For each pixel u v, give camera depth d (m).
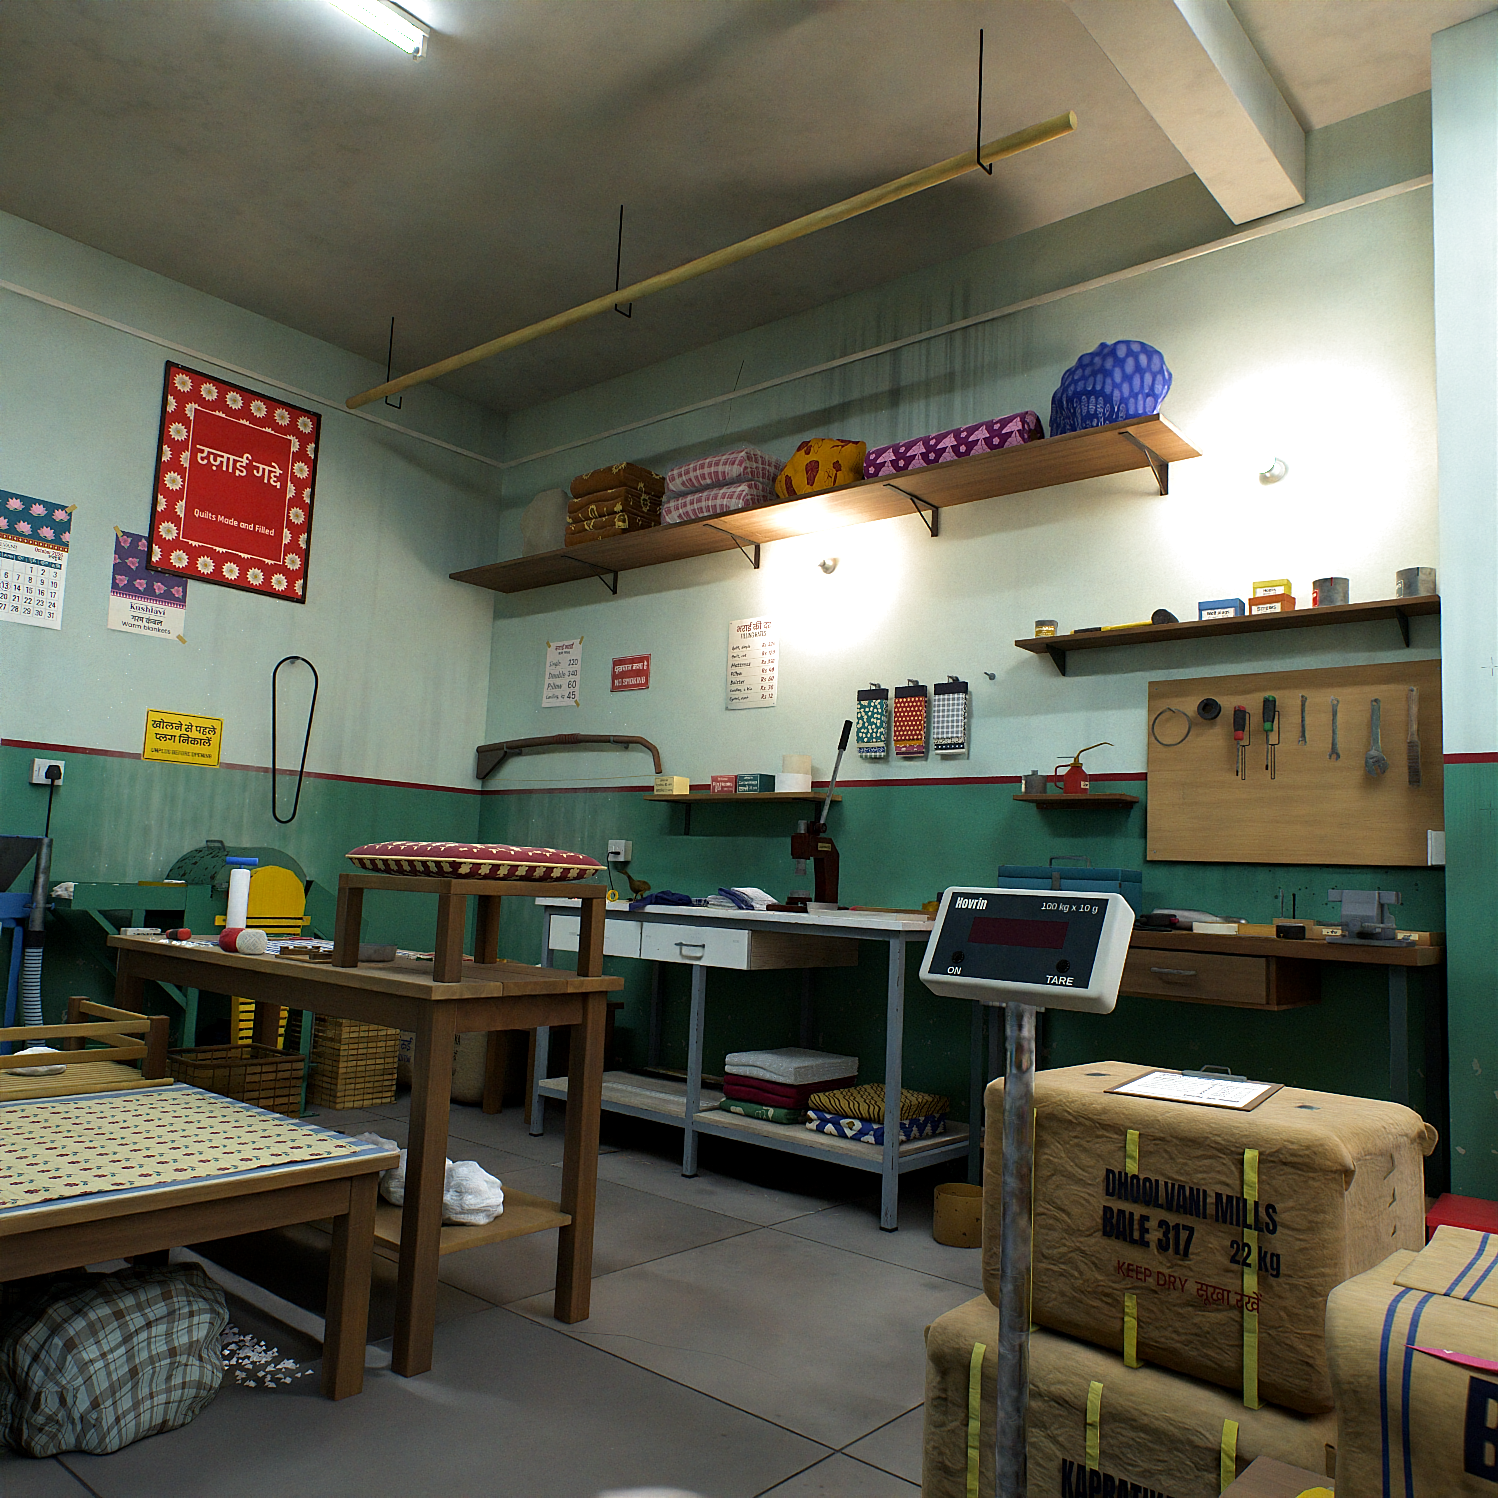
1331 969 3.189
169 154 3.845
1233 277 3.576
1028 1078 1.339
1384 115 3.344
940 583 4.137
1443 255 2.993
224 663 4.780
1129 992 3.123
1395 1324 0.741
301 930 4.459
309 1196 2.063
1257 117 3.142
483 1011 2.369
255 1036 3.460
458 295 4.701
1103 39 2.836
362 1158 2.114
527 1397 2.135
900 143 3.618
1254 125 3.126
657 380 5.214
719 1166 3.935
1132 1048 3.516
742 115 3.520
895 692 4.158
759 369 4.818
